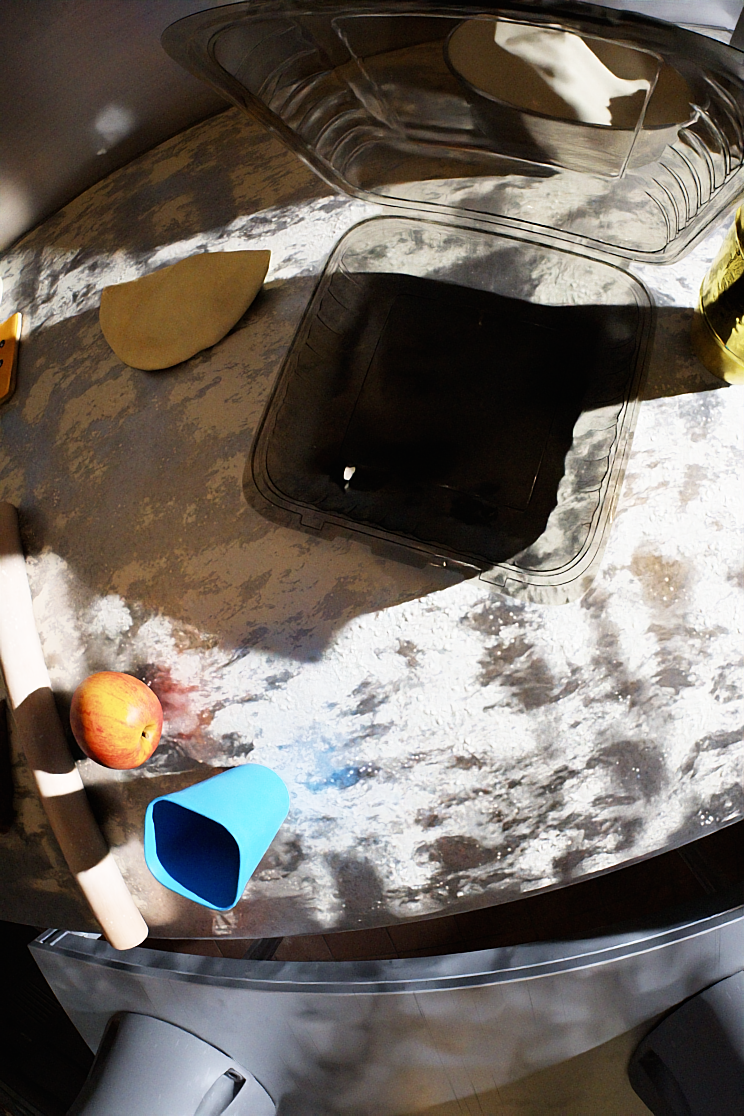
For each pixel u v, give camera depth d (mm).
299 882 325
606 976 325
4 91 188
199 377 338
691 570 301
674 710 300
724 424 298
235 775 291
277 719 327
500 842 310
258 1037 357
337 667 322
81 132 289
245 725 329
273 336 332
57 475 352
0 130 226
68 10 148
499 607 313
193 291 309
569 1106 322
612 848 302
